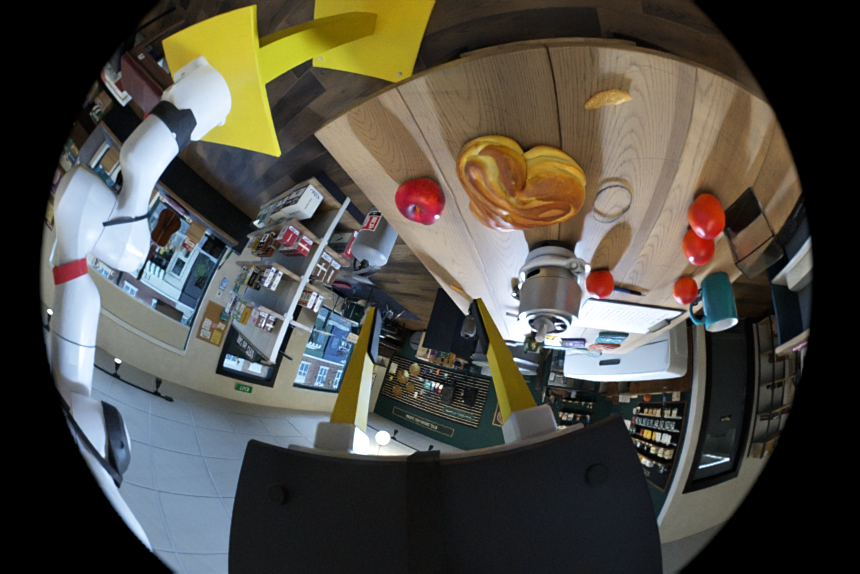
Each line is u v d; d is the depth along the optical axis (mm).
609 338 601
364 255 1043
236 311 1353
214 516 484
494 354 93
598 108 126
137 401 786
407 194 274
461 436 4737
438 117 197
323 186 1432
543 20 343
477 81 150
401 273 2800
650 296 336
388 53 606
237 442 1659
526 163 193
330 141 256
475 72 142
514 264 417
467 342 2979
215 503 617
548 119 160
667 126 95
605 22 232
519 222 249
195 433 1240
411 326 6272
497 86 149
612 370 945
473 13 400
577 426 57
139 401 818
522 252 374
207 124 229
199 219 1877
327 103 887
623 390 2750
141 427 591
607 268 323
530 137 186
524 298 306
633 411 2276
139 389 952
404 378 6117
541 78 126
